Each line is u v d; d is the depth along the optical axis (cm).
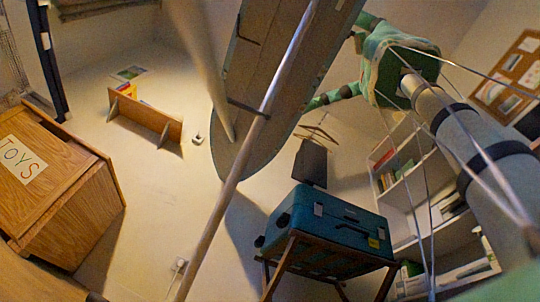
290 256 60.3
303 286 92.5
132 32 205.6
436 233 89.3
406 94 65.8
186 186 115.8
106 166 65.9
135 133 129.8
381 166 171.6
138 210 94.5
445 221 85.9
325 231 67.5
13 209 39.2
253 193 128.5
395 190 145.6
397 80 71.8
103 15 153.7
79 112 123.1
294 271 86.2
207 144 146.2
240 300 79.5
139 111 128.2
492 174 23.2
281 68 47.9
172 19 226.0
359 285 99.7
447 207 85.8
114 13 165.2
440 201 99.5
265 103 46.8
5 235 38.5
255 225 112.2
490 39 111.7
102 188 67.5
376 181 177.2
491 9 111.9
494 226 20.3
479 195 24.8
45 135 60.5
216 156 111.8
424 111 50.3
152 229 90.5
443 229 85.9
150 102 158.1
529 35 77.1
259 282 88.5
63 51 131.5
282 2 58.1
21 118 60.0
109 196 74.2
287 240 70.7
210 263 88.6
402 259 114.6
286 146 175.1
